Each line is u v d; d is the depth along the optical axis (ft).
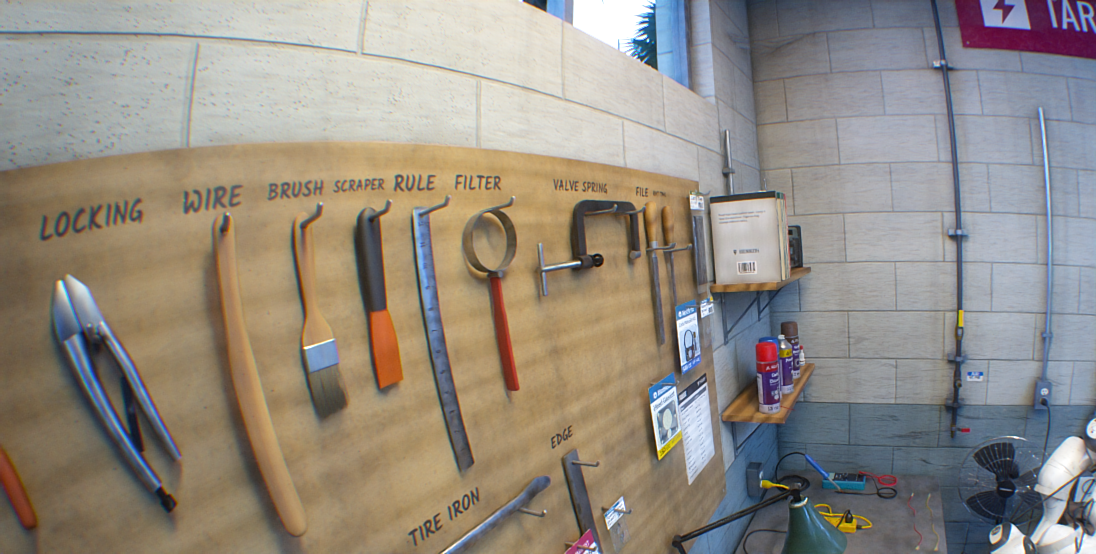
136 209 0.383
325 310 1.071
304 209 0.944
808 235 6.192
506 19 1.686
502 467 1.908
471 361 1.744
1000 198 5.288
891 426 6.593
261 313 0.838
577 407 2.477
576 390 2.469
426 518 1.466
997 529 3.691
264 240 0.820
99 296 0.311
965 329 5.912
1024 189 5.147
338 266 1.106
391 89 1.208
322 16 0.809
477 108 1.665
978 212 5.435
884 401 6.524
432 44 1.328
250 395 0.728
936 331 6.042
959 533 6.728
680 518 3.739
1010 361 5.828
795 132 5.827
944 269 5.785
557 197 2.229
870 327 6.298
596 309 2.639
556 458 2.290
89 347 0.291
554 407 2.286
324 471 1.054
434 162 1.448
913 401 6.399
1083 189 4.866
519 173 1.935
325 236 1.040
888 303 6.135
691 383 3.963
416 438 1.455
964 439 6.318
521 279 2.025
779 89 5.699
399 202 1.321
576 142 2.410
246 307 0.784
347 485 1.138
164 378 0.521
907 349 6.228
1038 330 5.593
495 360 1.882
